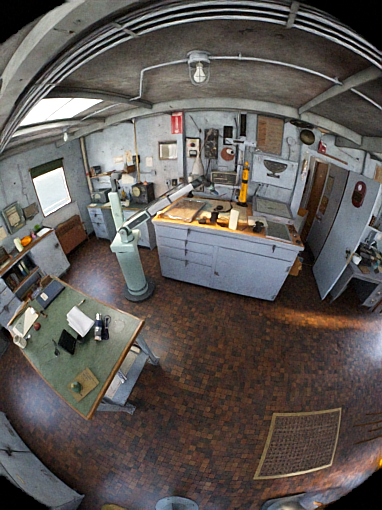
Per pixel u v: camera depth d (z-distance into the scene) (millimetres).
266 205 1951
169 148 2156
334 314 1728
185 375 1379
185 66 488
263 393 1147
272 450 614
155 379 1336
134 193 2533
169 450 742
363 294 1626
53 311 973
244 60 358
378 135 389
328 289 1831
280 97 738
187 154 2070
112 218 3128
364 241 1748
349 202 1431
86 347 798
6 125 293
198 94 1005
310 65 198
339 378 1001
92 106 889
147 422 967
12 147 844
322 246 2265
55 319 921
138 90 801
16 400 667
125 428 884
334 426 550
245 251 1697
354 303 1789
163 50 309
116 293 2223
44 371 599
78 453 504
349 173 1362
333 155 1330
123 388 1024
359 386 778
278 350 1502
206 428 929
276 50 198
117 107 1149
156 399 1168
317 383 1066
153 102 1196
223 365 1448
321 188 2487
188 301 2130
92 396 567
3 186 1206
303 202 3456
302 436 632
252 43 200
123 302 2103
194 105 1176
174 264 2177
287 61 250
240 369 1394
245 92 826
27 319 861
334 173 1857
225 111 1564
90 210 2875
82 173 2730
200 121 1762
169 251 2060
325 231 2288
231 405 1099
